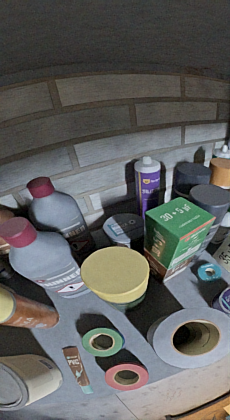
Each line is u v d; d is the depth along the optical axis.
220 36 0.066
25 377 0.098
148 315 0.264
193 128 0.390
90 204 0.431
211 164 0.317
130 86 0.264
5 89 0.192
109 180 0.404
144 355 0.191
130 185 0.440
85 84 0.236
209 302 0.263
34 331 0.242
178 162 0.452
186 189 0.307
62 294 0.278
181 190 0.317
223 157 0.361
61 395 0.111
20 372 0.104
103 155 0.352
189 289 0.297
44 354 0.197
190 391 0.511
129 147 0.363
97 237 0.452
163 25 0.063
